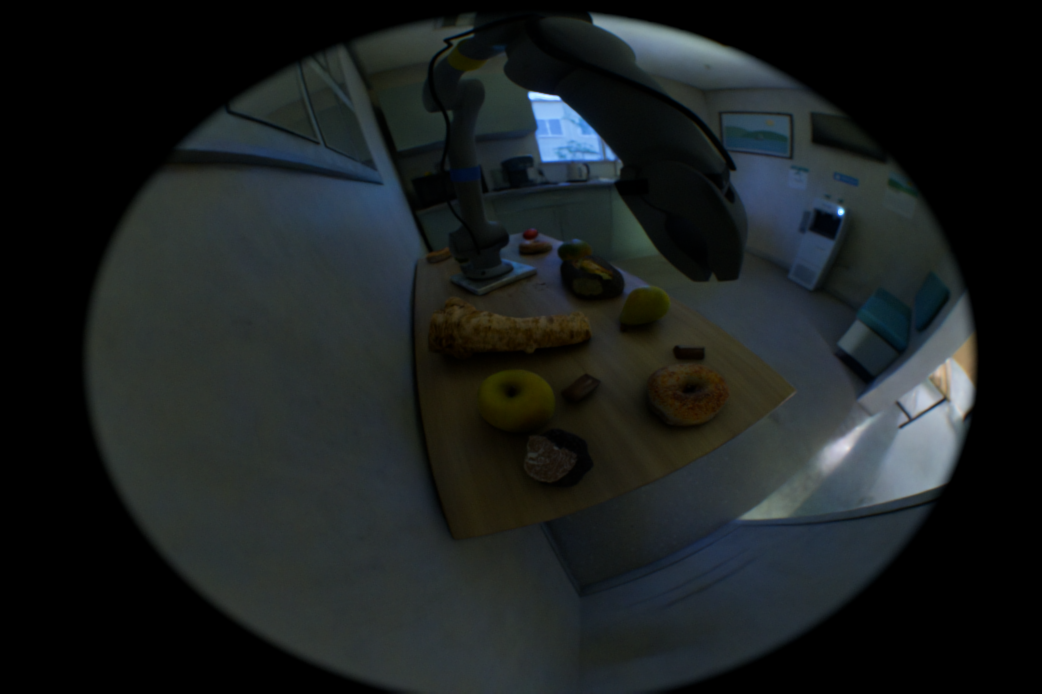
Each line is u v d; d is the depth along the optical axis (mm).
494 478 220
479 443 252
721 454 765
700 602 184
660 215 131
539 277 516
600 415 257
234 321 84
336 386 172
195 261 51
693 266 160
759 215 1692
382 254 439
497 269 505
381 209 527
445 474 228
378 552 100
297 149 111
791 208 1273
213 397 60
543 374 312
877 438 477
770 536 299
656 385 237
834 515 183
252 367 92
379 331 309
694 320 346
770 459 679
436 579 120
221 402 64
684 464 197
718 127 1136
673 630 125
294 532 62
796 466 610
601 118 81
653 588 331
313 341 162
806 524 238
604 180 1462
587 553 593
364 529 107
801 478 563
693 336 321
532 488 207
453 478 223
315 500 90
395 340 358
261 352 103
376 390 237
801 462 612
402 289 513
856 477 422
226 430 61
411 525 155
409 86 532
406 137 914
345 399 177
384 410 234
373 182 466
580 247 504
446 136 205
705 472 730
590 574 526
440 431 269
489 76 592
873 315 581
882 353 564
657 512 662
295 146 105
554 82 64
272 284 122
